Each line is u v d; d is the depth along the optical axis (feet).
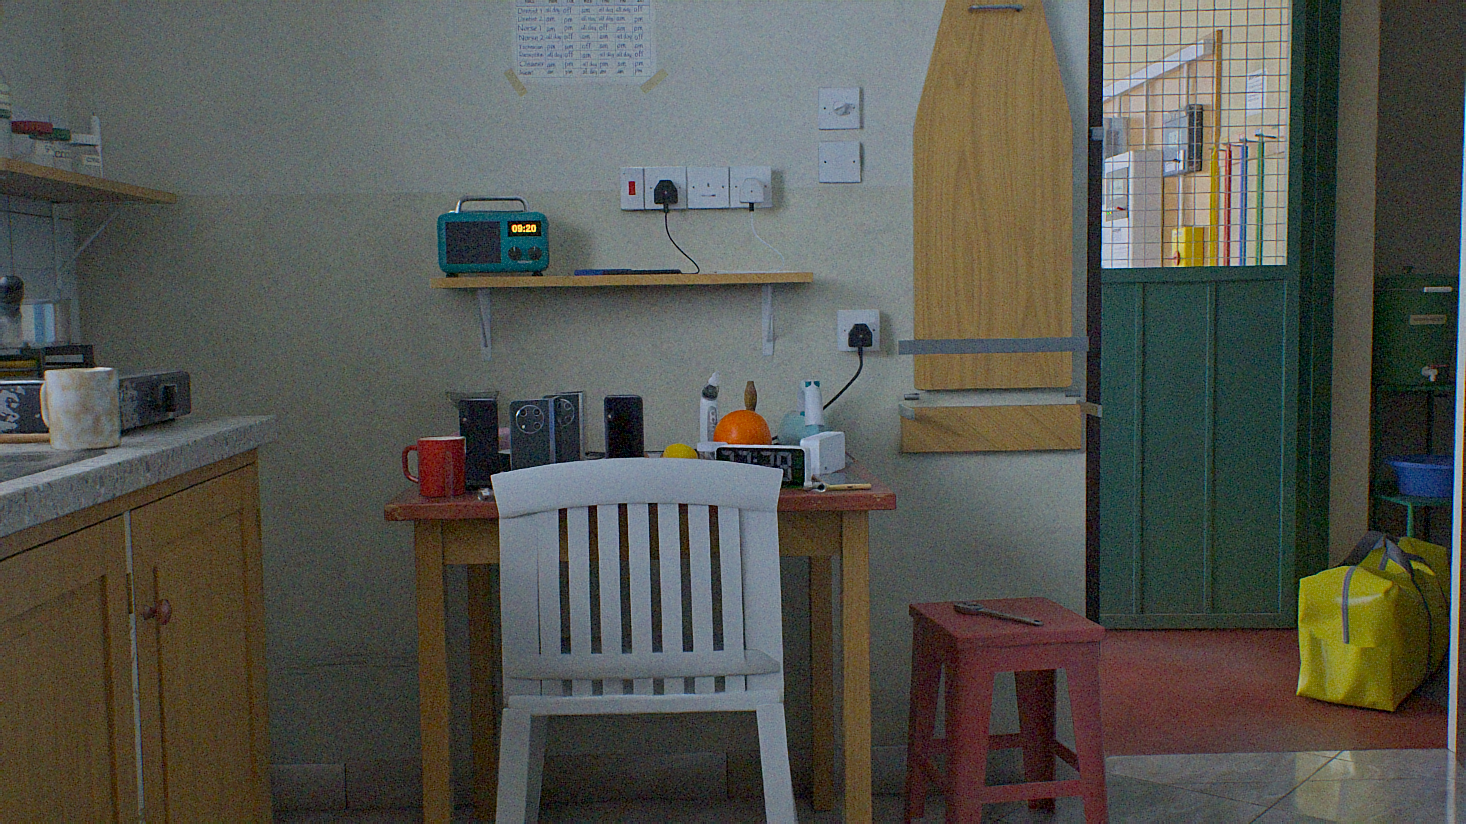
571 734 10.177
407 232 9.836
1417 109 16.109
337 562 10.012
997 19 9.717
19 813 4.713
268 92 9.723
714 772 10.198
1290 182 14.569
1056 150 9.807
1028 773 9.859
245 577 7.205
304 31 9.698
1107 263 19.593
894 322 10.012
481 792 9.837
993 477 10.131
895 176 9.925
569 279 9.285
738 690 7.752
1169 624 14.998
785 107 9.858
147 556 5.854
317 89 9.733
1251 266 14.654
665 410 10.005
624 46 9.779
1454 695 10.978
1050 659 8.805
